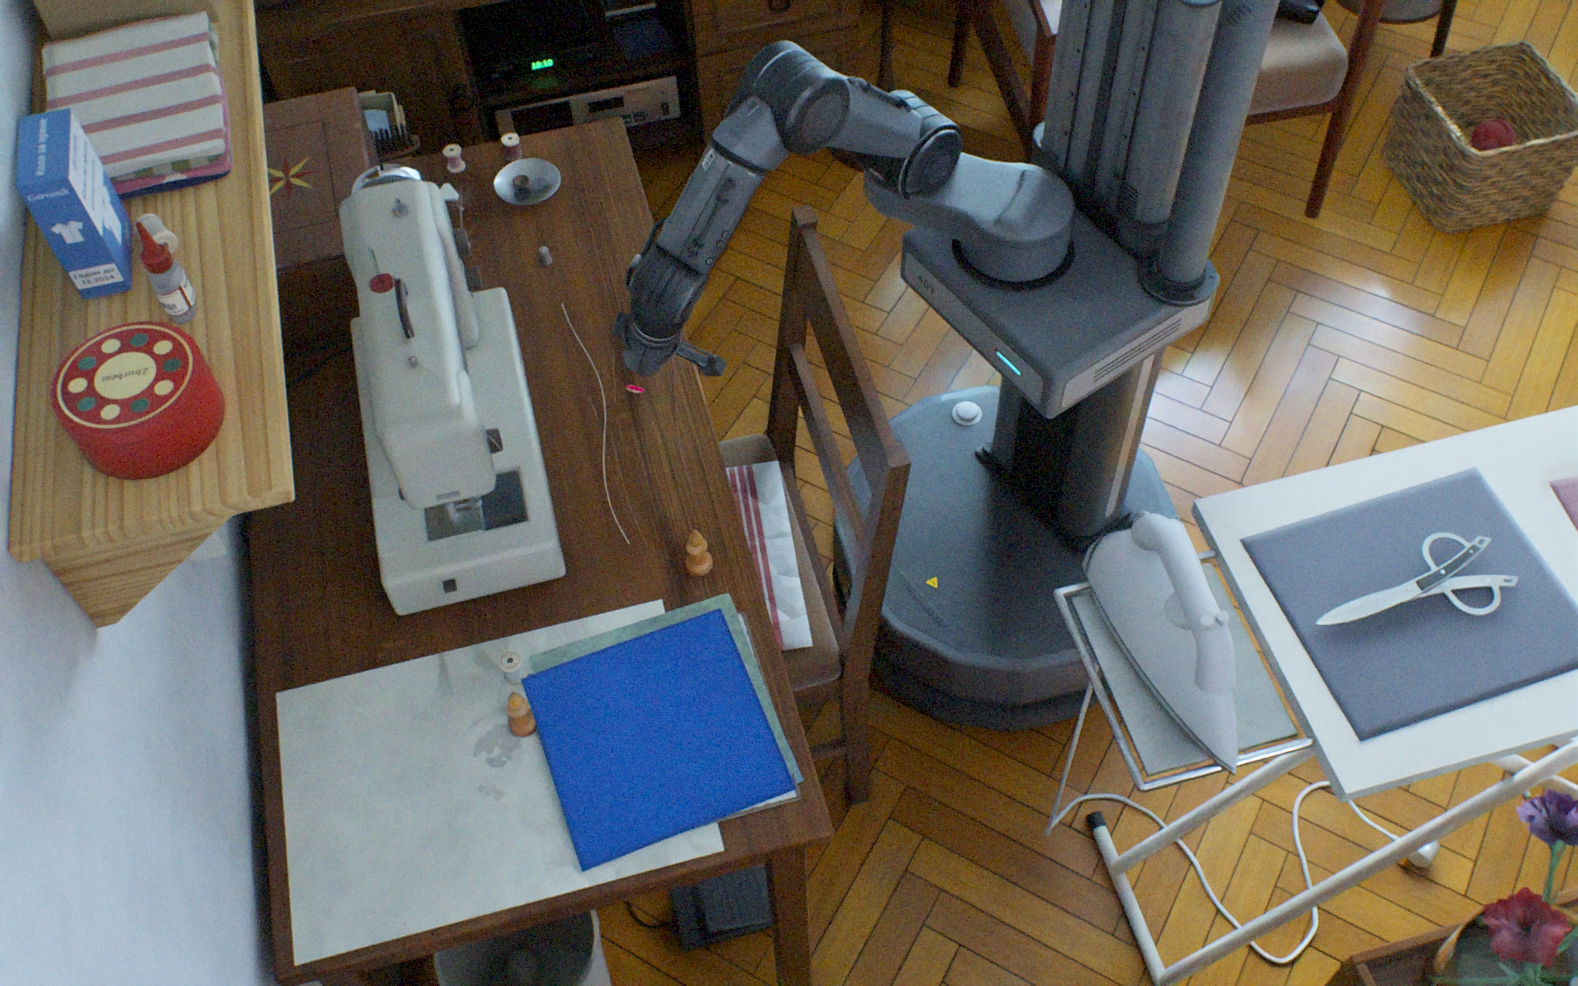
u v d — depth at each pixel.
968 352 2.806
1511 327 2.812
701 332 2.851
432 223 1.611
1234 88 1.480
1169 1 1.511
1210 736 1.393
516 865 1.468
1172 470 2.637
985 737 2.344
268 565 1.682
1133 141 1.670
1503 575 1.508
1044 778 2.302
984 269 1.730
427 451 1.457
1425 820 2.248
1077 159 1.775
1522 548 1.526
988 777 2.305
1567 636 1.466
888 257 2.955
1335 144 2.845
